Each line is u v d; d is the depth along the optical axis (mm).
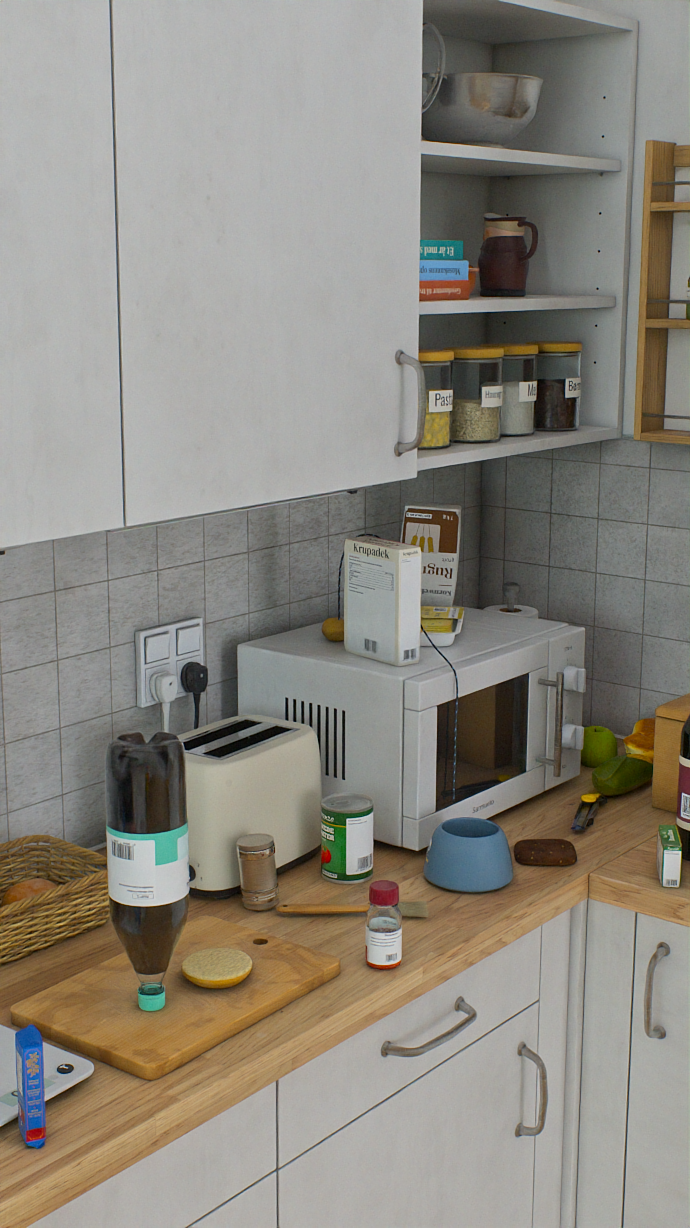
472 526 3022
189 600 2447
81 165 1724
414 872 2277
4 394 1685
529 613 2858
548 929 2288
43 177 1687
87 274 1752
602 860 2325
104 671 2327
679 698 2559
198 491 1934
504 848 2219
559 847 2333
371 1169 2016
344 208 2075
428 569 2670
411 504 2668
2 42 1623
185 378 1891
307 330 2051
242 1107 1795
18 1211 1493
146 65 1777
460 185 2823
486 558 3048
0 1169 1530
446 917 2121
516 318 2903
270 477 2033
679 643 2816
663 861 2216
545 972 2298
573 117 2764
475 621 2644
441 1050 2107
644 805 2561
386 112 2115
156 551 2377
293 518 2612
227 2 1861
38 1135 1566
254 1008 1822
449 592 2677
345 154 2062
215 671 2515
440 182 2776
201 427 1923
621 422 2817
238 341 1953
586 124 2750
